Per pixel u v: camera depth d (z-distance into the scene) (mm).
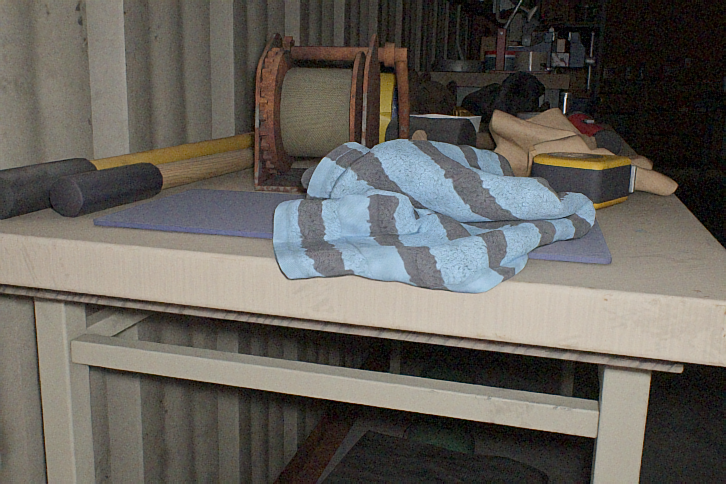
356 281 403
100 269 448
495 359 2365
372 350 2253
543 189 423
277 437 1520
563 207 423
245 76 1228
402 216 436
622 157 631
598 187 594
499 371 2268
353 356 2071
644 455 1774
